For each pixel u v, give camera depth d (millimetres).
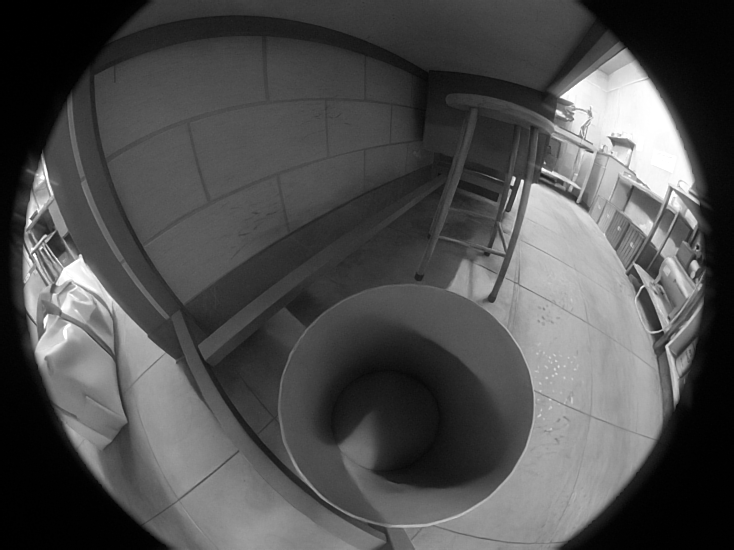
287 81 349
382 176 905
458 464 161
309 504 121
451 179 452
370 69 513
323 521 103
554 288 618
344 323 251
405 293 252
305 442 152
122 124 115
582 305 534
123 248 182
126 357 335
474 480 104
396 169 982
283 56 294
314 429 209
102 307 332
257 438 191
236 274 496
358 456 289
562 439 219
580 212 1478
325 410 305
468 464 144
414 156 1083
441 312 259
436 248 796
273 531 130
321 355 242
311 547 114
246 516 144
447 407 320
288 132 442
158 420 244
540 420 284
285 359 452
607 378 281
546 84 315
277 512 172
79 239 110
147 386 301
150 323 308
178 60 129
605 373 297
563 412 274
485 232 910
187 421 277
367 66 495
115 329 394
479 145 739
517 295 604
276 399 374
